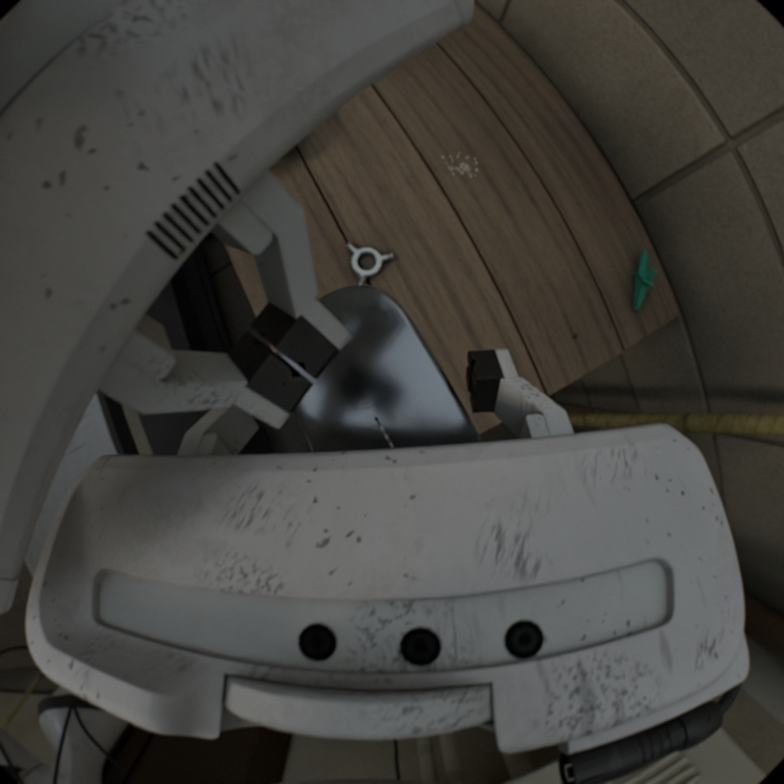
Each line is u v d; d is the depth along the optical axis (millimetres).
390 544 73
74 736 194
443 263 389
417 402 122
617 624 56
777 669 239
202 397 69
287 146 51
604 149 393
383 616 65
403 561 70
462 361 397
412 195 383
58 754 152
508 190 386
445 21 51
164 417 881
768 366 291
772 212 205
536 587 65
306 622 64
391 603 66
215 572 70
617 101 314
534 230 390
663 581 59
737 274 291
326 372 126
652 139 306
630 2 186
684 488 71
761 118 156
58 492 400
